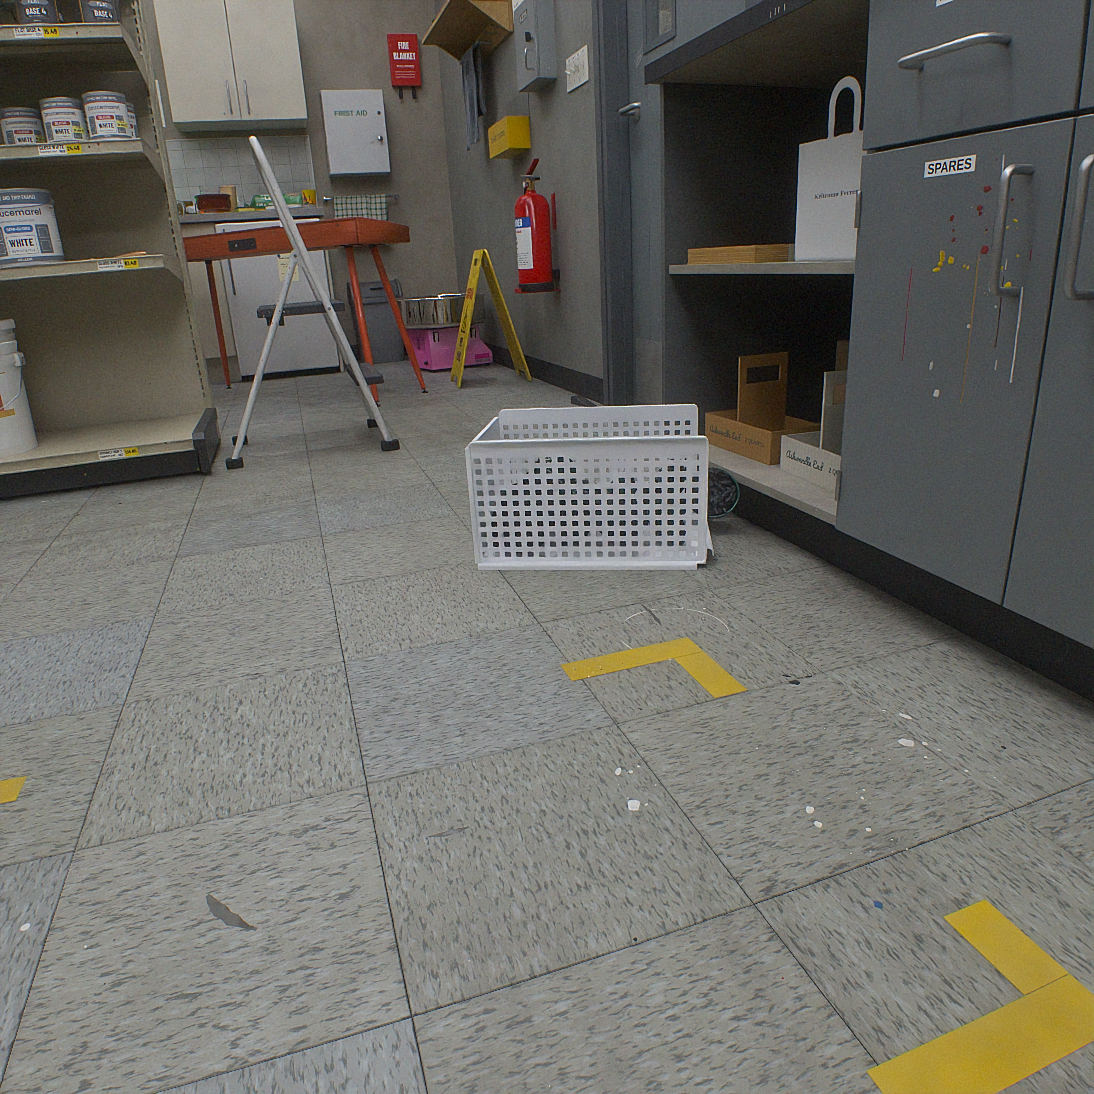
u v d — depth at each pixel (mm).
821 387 1894
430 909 671
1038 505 863
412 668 1086
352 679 1065
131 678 1097
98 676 1107
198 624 1262
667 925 641
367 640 1176
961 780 791
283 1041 555
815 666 1031
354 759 889
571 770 849
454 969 611
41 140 2041
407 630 1202
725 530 1554
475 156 4120
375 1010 578
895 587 1210
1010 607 923
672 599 1257
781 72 1482
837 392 1743
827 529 1353
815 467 1411
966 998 555
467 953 625
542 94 3032
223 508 1901
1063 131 755
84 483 2153
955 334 936
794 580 1302
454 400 3239
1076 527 821
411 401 3278
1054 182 775
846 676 1001
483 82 3763
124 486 2174
